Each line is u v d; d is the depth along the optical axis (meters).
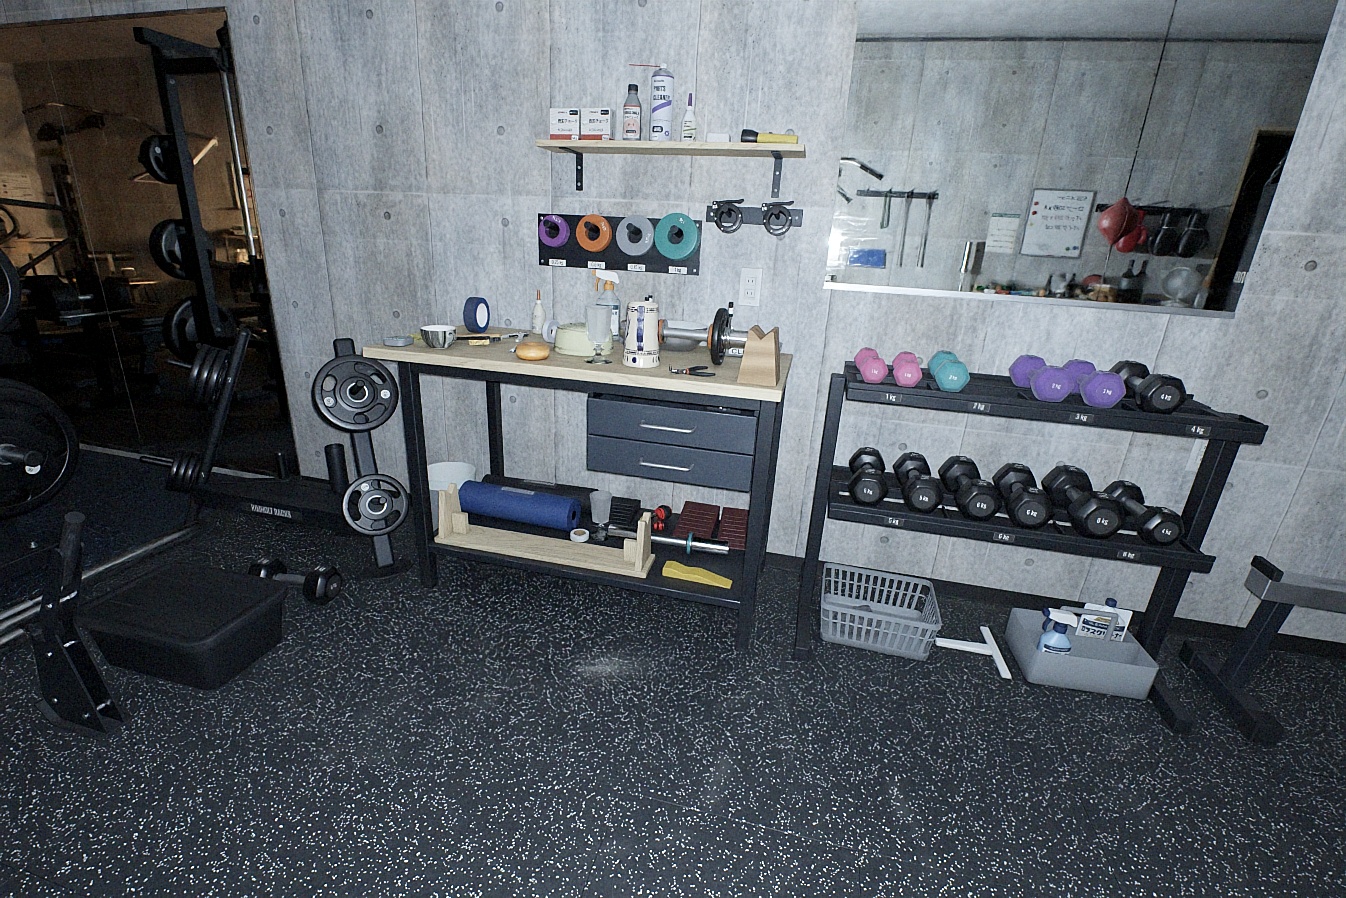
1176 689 1.684
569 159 1.942
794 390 2.002
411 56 1.959
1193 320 1.661
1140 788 1.358
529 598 1.963
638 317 1.540
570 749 1.396
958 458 1.770
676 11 1.733
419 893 1.071
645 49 1.785
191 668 1.470
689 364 1.705
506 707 1.509
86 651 1.328
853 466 1.825
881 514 1.623
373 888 1.074
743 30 1.708
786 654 1.759
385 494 2.045
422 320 2.262
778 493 2.132
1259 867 1.182
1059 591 1.996
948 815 1.275
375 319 2.311
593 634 1.804
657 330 1.629
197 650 1.424
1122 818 1.282
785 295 1.912
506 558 1.867
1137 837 1.240
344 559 2.129
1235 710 1.570
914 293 1.809
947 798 1.316
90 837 1.126
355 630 1.762
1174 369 1.710
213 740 1.360
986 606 2.046
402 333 2.301
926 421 1.929
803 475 2.088
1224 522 1.804
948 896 1.111
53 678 1.331
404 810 1.225
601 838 1.191
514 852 1.154
